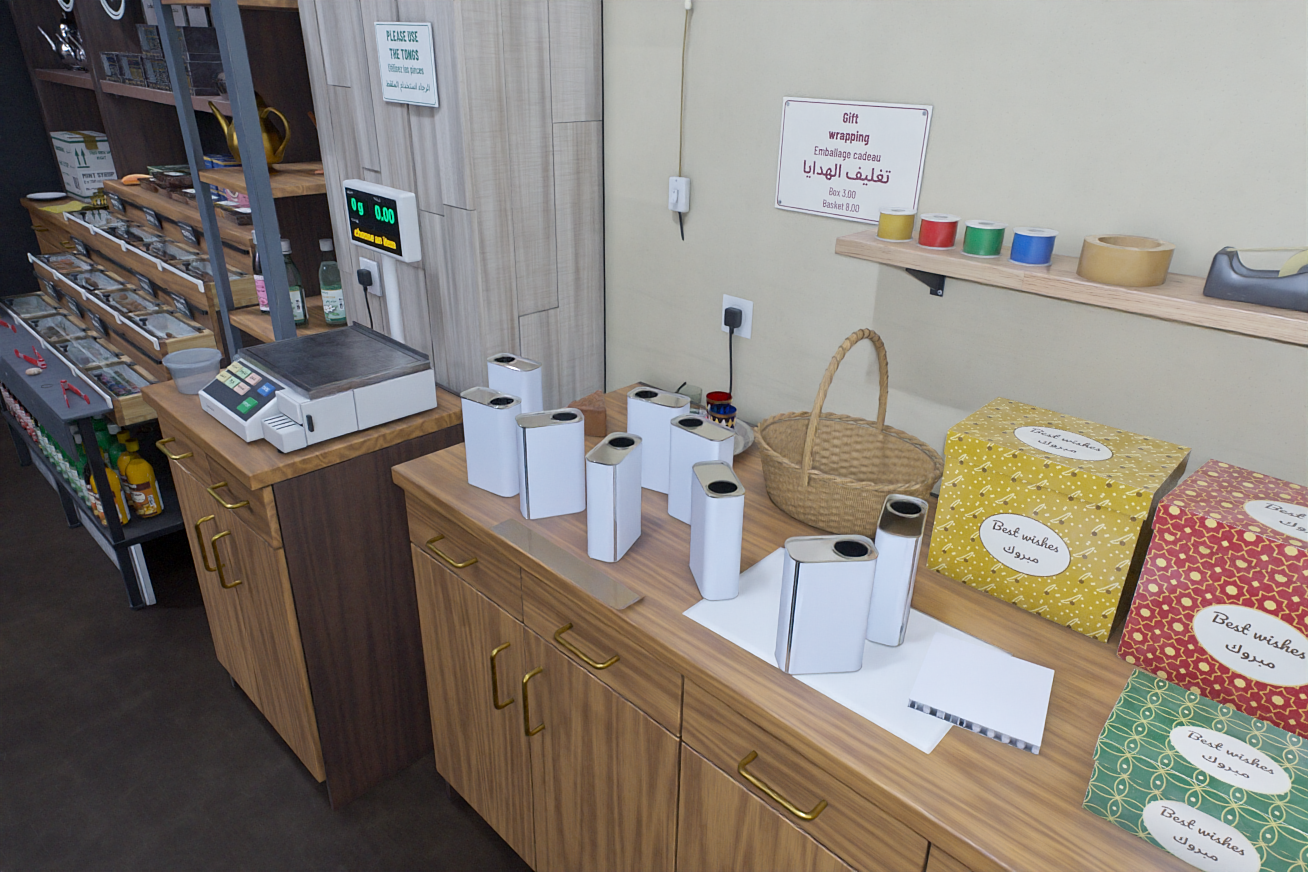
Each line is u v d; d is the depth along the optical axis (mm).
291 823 1962
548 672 1460
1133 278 1137
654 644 1179
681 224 1842
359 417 1742
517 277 1895
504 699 1612
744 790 1163
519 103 1762
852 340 1364
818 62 1511
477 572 1540
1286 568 978
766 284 1733
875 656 1145
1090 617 1185
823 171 1560
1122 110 1206
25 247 4163
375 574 1862
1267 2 1068
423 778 2081
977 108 1342
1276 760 864
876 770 967
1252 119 1109
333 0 1887
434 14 1642
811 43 1510
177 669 2426
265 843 1914
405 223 1737
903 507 1196
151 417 2521
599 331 2127
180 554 2955
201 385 1982
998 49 1296
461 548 1558
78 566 2882
